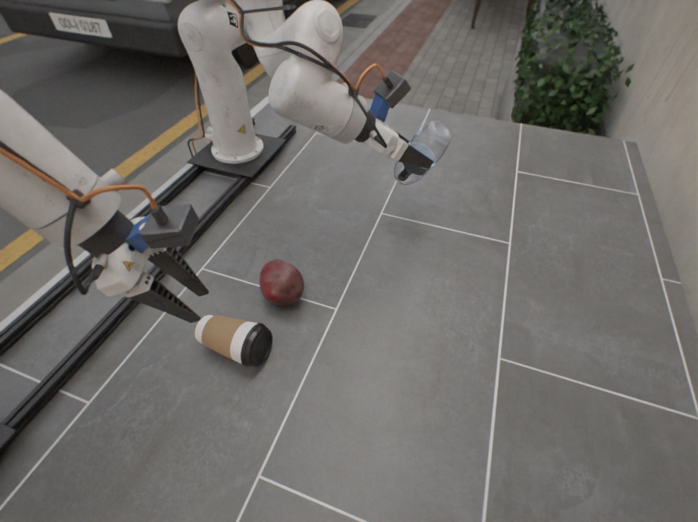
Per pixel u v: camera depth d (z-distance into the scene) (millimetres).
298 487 460
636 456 486
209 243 748
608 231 780
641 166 946
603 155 980
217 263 711
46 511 441
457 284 680
